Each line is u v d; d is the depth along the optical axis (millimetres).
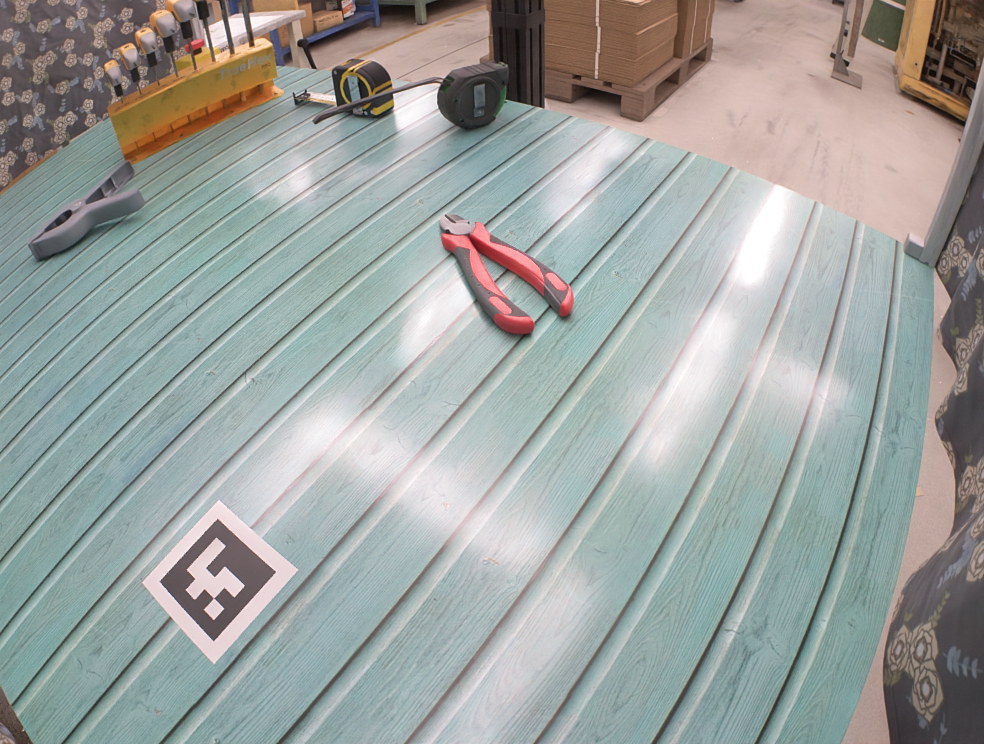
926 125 2530
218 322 453
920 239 474
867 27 3818
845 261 474
